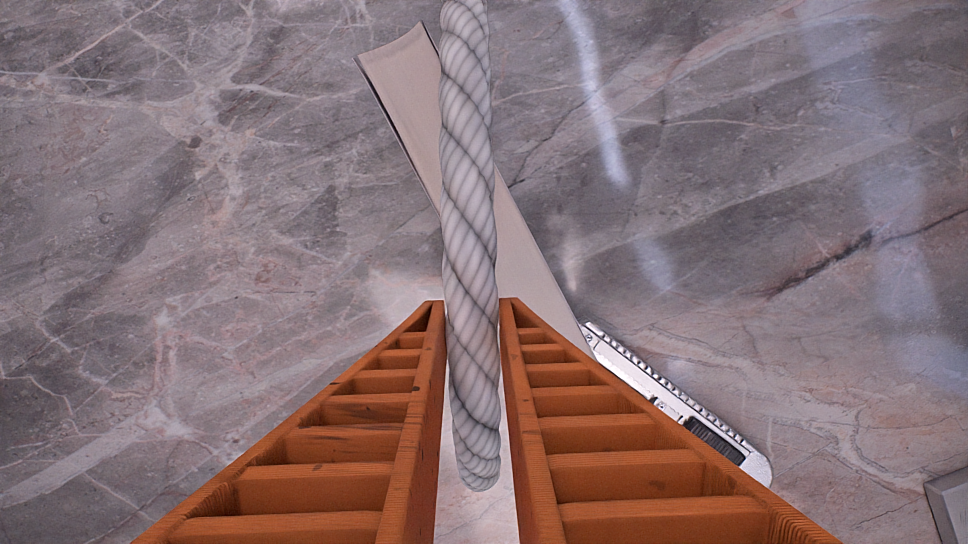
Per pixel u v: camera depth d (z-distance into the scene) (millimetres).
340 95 384
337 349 401
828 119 387
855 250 396
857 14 380
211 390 403
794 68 383
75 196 390
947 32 382
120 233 392
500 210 205
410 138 202
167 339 400
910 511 415
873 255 396
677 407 385
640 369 384
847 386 405
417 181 390
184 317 398
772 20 380
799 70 384
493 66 382
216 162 388
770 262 396
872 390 406
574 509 55
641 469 63
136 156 387
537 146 388
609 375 85
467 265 115
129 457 408
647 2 379
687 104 385
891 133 388
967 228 395
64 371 402
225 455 408
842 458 411
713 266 396
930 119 387
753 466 390
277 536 53
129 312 398
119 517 412
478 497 412
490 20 379
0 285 395
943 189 392
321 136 386
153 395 404
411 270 396
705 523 54
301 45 380
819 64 383
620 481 63
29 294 396
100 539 414
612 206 392
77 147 386
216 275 395
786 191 391
